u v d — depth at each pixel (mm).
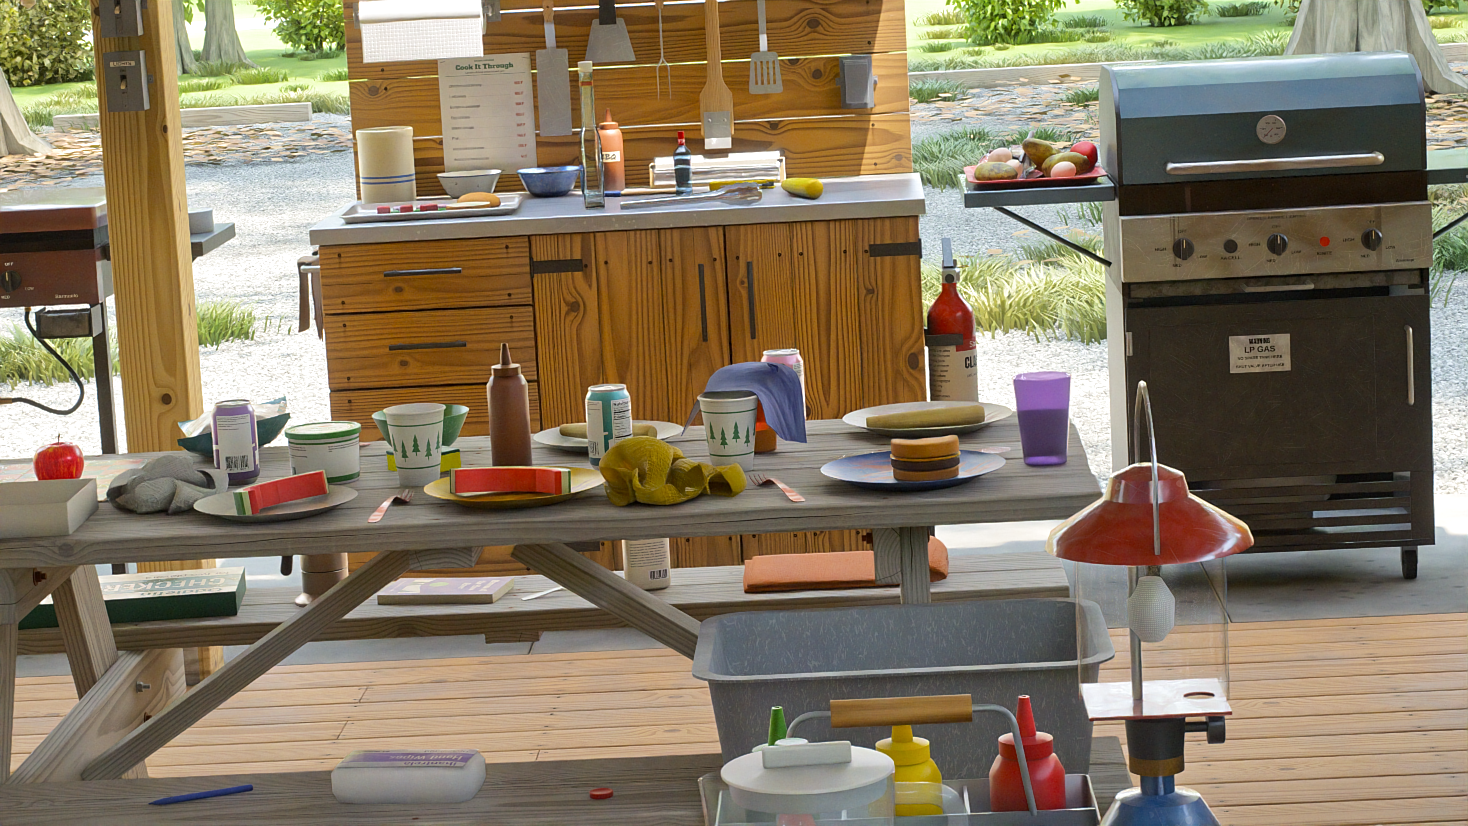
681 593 5528
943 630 4501
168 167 6828
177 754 6428
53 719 6759
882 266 7223
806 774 2368
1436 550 7643
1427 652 6690
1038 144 7370
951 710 2610
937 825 2634
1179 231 7168
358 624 5478
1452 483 8448
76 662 5277
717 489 4710
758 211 7197
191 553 4613
